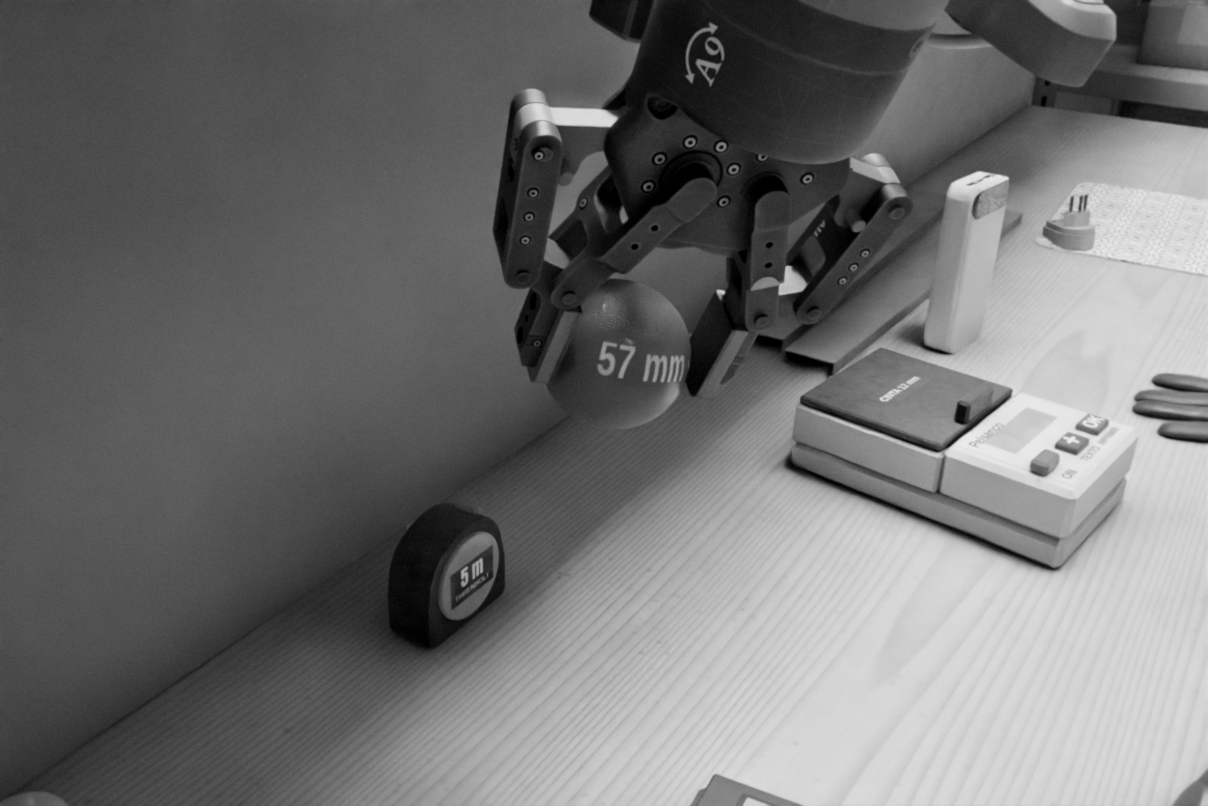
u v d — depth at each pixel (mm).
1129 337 1095
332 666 658
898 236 1302
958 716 633
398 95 669
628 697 641
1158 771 599
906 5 308
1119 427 808
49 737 579
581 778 587
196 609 641
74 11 490
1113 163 1635
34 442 528
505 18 732
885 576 747
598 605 713
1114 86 1967
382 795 574
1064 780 592
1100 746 615
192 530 623
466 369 796
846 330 1065
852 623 703
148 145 538
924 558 765
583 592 725
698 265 1057
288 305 639
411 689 643
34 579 547
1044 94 2027
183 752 597
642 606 713
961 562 762
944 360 1041
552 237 401
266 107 590
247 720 618
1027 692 651
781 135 330
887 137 1399
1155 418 949
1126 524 807
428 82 688
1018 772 597
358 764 592
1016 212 1388
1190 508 827
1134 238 1342
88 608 579
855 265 409
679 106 337
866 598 725
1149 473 870
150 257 555
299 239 633
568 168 358
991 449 777
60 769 584
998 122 1818
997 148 1695
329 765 591
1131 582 746
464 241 757
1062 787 588
